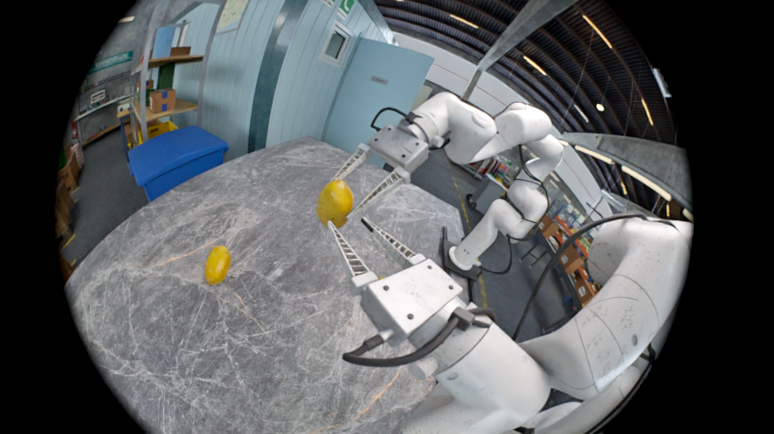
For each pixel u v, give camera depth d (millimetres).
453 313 108
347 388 249
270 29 698
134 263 164
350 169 312
